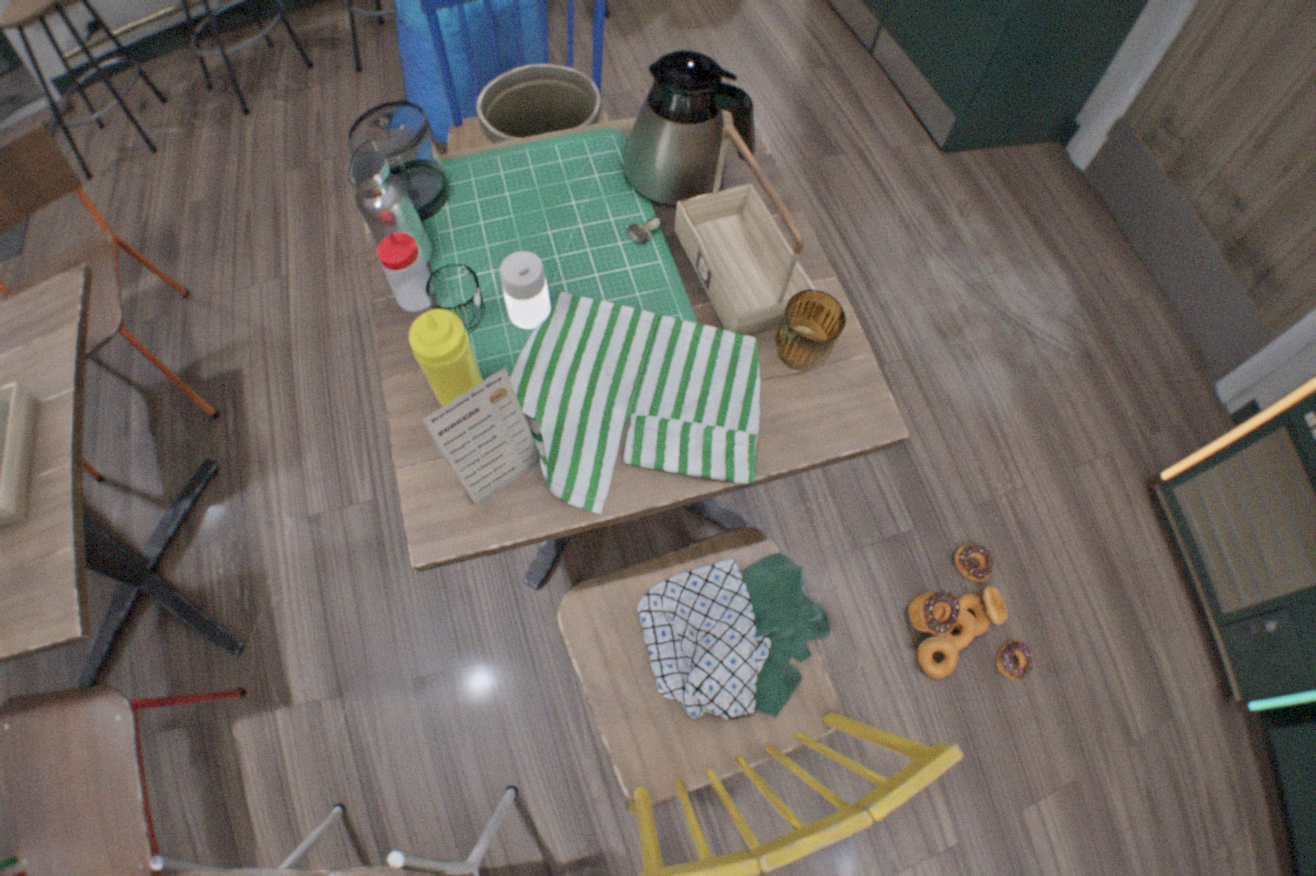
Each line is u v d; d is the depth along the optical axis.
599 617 1.149
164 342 1.822
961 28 1.898
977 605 1.591
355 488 1.679
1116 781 1.441
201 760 1.382
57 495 0.872
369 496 1.673
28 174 1.205
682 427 0.959
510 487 0.919
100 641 1.426
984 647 1.584
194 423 1.725
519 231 1.082
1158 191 1.954
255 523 1.627
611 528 1.672
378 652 1.525
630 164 1.092
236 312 1.869
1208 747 1.465
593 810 1.412
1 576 0.812
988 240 2.093
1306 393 1.144
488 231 1.081
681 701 1.099
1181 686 1.538
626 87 2.284
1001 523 1.714
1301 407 1.143
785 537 1.680
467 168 1.134
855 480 1.746
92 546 1.286
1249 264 1.674
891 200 2.132
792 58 2.401
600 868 1.360
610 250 1.074
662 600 1.151
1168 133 1.827
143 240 1.972
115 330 1.330
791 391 0.994
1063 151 2.312
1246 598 1.405
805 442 0.963
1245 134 1.533
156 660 1.467
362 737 1.444
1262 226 1.584
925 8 2.023
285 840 1.329
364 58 2.332
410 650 1.532
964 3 1.837
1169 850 1.355
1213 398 1.910
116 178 2.088
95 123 2.218
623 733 1.075
